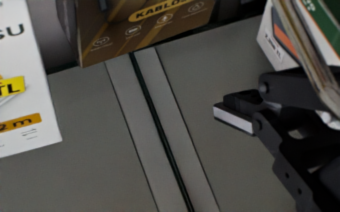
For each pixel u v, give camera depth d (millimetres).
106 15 289
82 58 323
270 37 457
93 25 293
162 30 330
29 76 227
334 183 263
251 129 310
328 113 256
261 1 503
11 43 203
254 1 499
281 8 151
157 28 325
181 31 342
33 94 241
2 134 266
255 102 314
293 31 149
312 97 263
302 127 307
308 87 264
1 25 192
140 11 299
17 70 220
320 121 298
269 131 295
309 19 397
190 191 451
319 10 382
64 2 295
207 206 447
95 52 322
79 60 326
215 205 447
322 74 144
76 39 304
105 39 312
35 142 285
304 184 271
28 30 199
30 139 280
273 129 292
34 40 206
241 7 502
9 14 188
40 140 284
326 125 297
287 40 435
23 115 255
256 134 305
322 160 293
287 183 282
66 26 321
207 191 451
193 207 446
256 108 310
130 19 303
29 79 229
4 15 188
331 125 428
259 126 299
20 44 205
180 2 307
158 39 339
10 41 202
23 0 184
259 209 447
